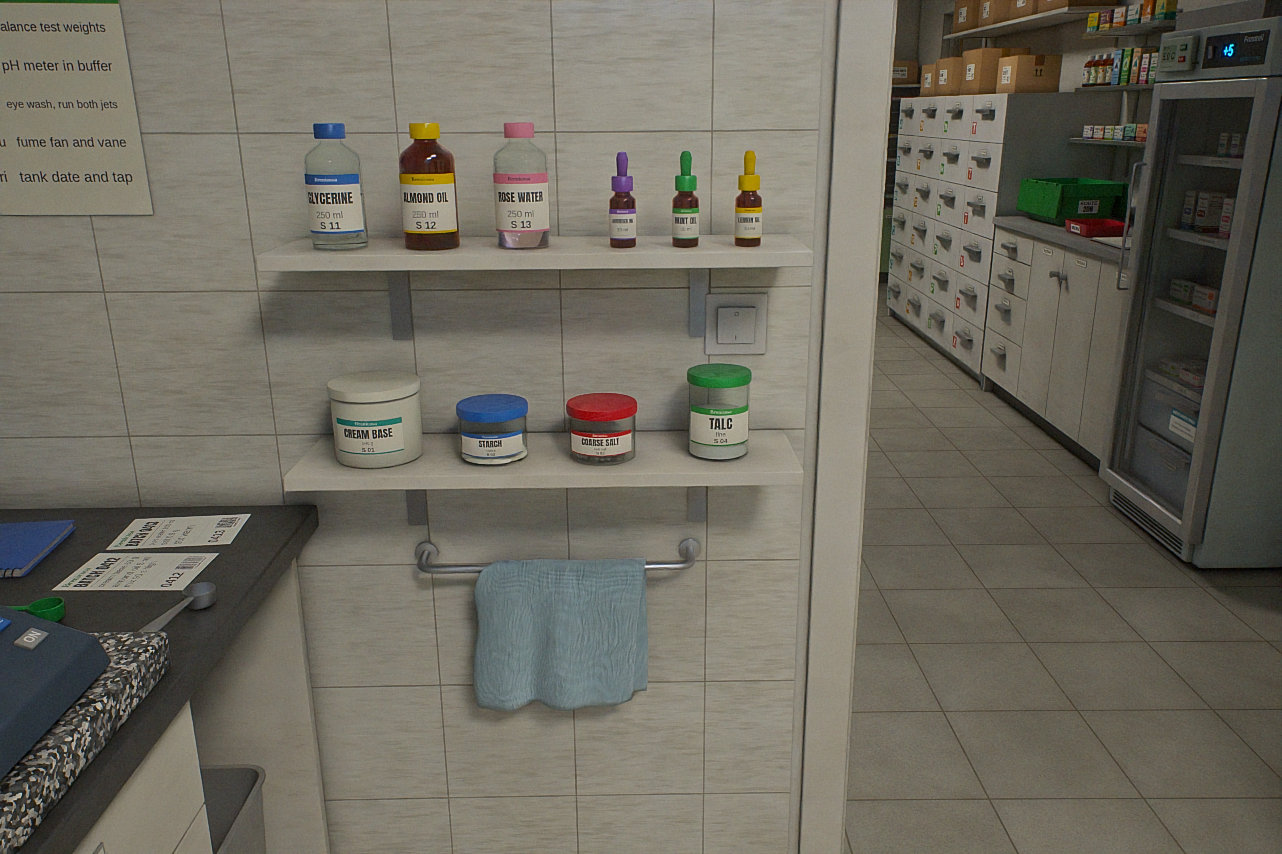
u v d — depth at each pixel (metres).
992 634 2.865
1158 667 2.697
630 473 1.243
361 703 1.533
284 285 1.340
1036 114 4.920
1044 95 4.895
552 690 1.429
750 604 1.491
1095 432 4.000
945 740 2.389
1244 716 2.483
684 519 1.449
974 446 4.447
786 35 1.255
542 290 1.347
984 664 2.712
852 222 1.318
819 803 1.589
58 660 0.871
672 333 1.366
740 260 1.164
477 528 1.449
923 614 2.979
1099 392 3.962
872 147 1.290
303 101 1.271
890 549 3.418
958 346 5.643
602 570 1.392
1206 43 3.067
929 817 2.133
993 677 2.651
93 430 1.397
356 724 1.544
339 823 1.597
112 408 1.388
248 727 1.511
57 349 1.363
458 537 1.453
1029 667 2.697
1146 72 4.234
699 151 1.295
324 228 1.181
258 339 1.362
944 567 3.282
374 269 1.162
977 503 3.809
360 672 1.517
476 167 1.298
